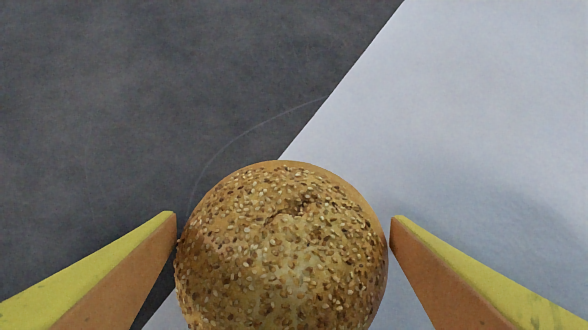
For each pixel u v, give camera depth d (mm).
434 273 107
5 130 186
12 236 162
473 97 213
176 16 230
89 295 80
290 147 190
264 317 121
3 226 163
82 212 169
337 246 130
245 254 125
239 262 125
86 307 79
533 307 78
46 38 215
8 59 206
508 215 179
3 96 195
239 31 228
